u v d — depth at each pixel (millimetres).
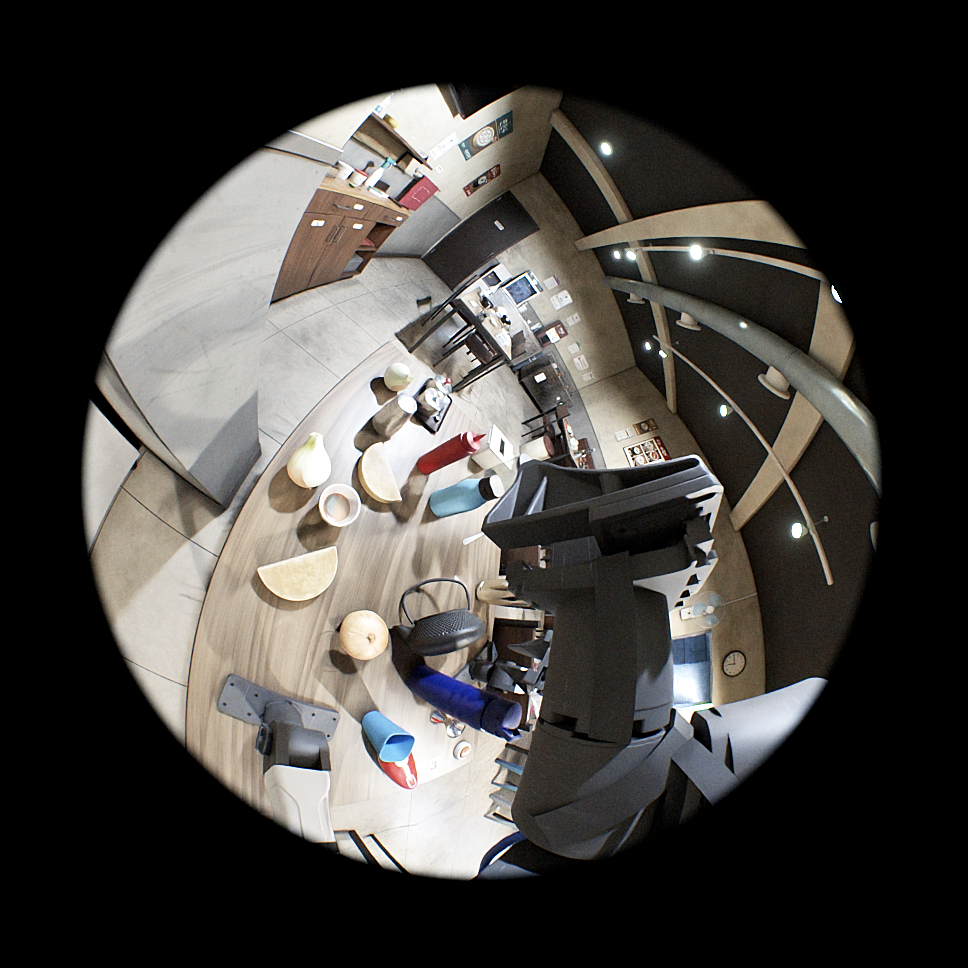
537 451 2866
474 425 813
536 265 2526
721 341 884
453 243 2289
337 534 320
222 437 290
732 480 1437
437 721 282
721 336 851
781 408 496
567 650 60
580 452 2712
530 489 127
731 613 1027
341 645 247
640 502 56
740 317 471
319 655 210
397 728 183
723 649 881
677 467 56
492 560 659
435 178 684
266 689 112
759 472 872
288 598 199
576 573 72
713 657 915
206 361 128
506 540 99
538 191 1311
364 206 462
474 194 1242
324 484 324
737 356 775
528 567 95
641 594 59
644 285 1341
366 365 461
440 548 507
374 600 332
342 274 1041
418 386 610
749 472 1079
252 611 158
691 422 2208
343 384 397
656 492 54
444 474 600
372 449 402
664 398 2942
